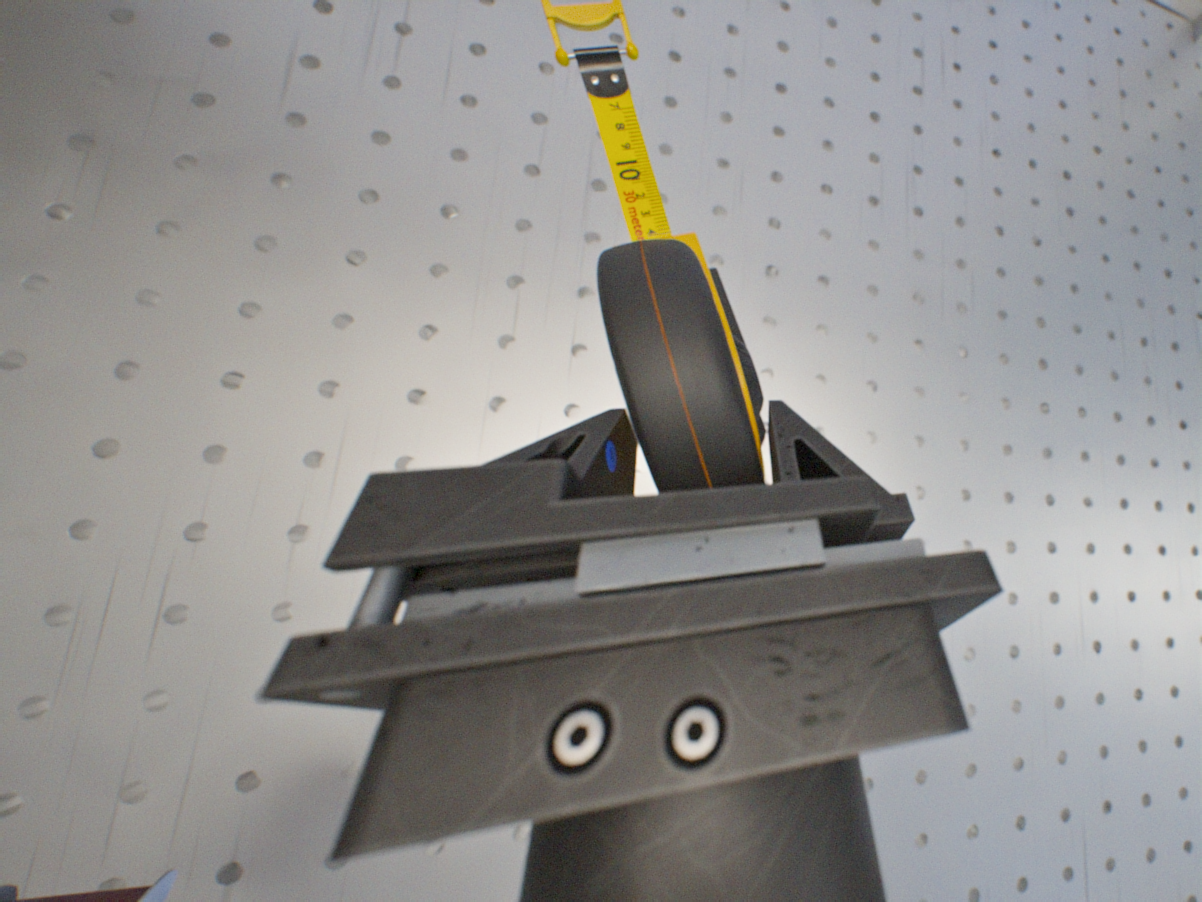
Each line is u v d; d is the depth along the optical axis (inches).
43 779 9.02
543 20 14.06
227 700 9.92
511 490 2.71
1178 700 17.34
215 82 11.44
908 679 2.41
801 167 15.94
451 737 2.06
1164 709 17.09
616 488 4.01
